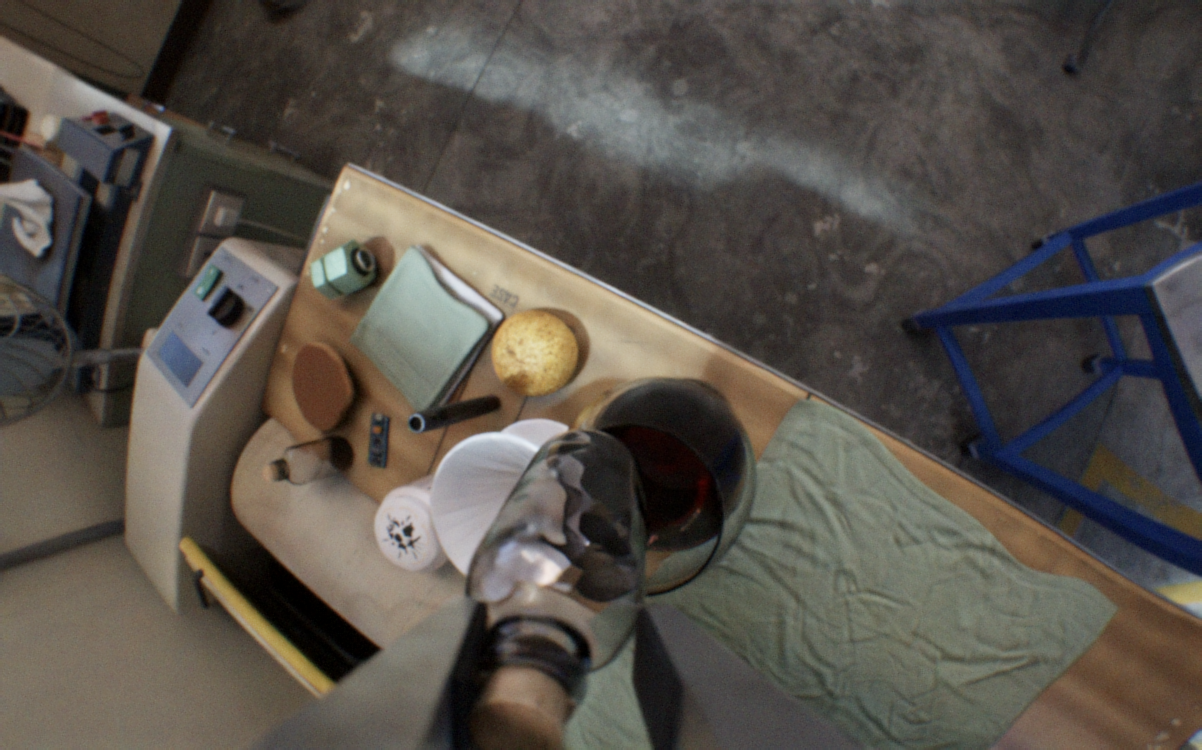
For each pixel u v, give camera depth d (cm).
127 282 71.4
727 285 130.4
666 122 132.2
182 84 189.4
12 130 86.5
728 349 41.6
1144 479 100.5
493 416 46.2
